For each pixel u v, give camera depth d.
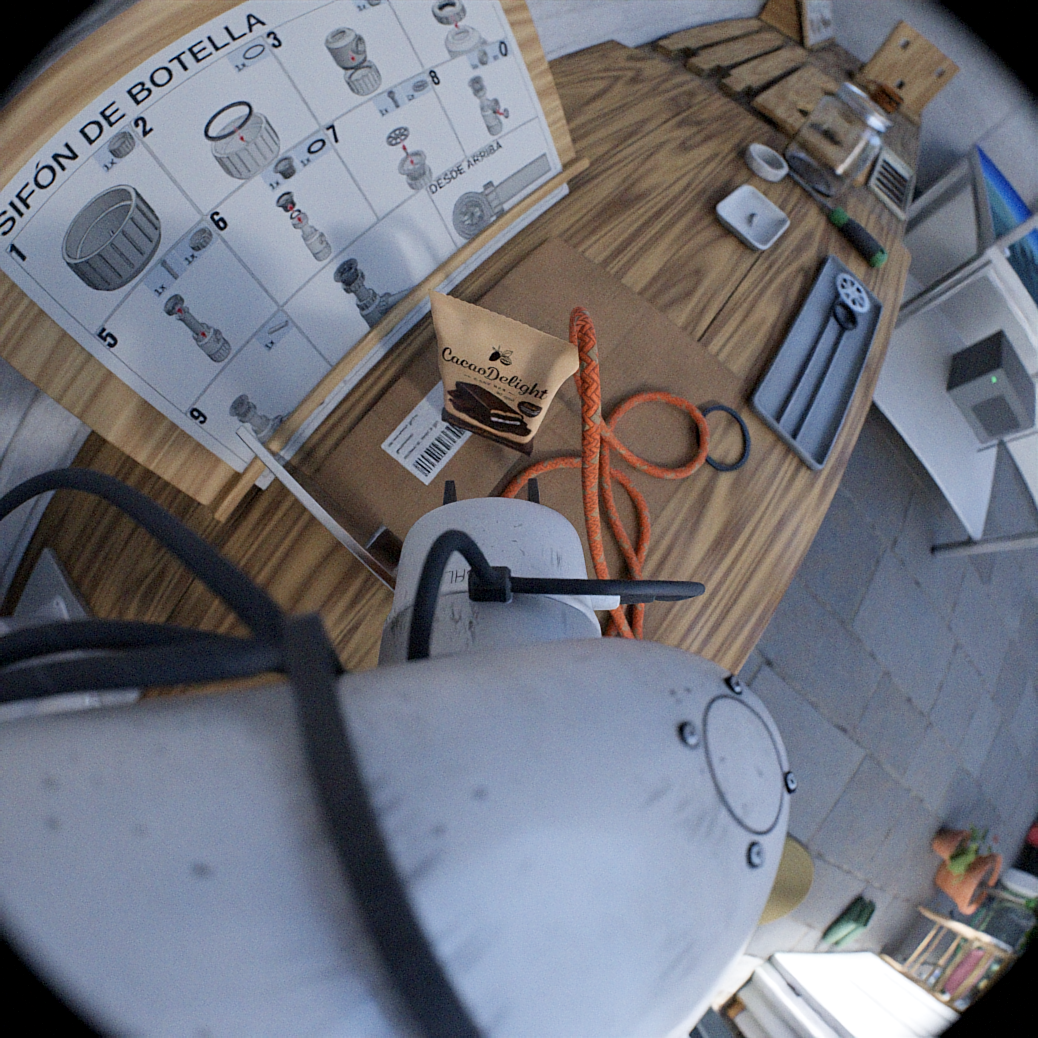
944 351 1.296
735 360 0.410
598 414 0.193
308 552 0.342
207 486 0.311
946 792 1.287
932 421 1.220
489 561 0.154
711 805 0.054
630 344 0.392
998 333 1.030
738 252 0.434
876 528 1.385
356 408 0.362
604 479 0.355
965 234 1.073
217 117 0.172
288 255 0.266
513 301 0.386
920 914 1.183
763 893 0.051
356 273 0.313
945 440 1.219
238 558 0.335
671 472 0.370
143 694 0.305
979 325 1.324
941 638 1.368
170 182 0.178
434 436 0.361
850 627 1.318
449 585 0.133
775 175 0.452
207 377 0.266
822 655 1.289
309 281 0.289
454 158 0.311
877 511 1.390
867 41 0.806
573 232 0.410
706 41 0.567
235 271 0.244
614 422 0.369
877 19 0.671
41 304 0.152
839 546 1.348
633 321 0.397
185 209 0.195
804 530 0.393
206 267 0.227
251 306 0.266
